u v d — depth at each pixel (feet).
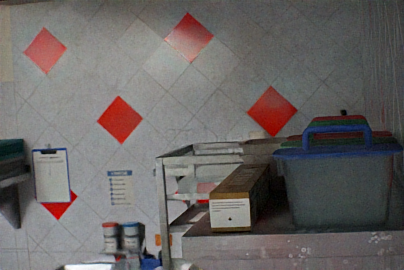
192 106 13.079
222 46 12.850
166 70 13.113
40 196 13.853
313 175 4.264
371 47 7.680
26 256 14.106
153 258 12.925
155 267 12.901
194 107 13.073
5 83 13.820
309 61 12.550
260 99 12.805
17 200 14.001
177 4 12.943
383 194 3.916
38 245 14.022
